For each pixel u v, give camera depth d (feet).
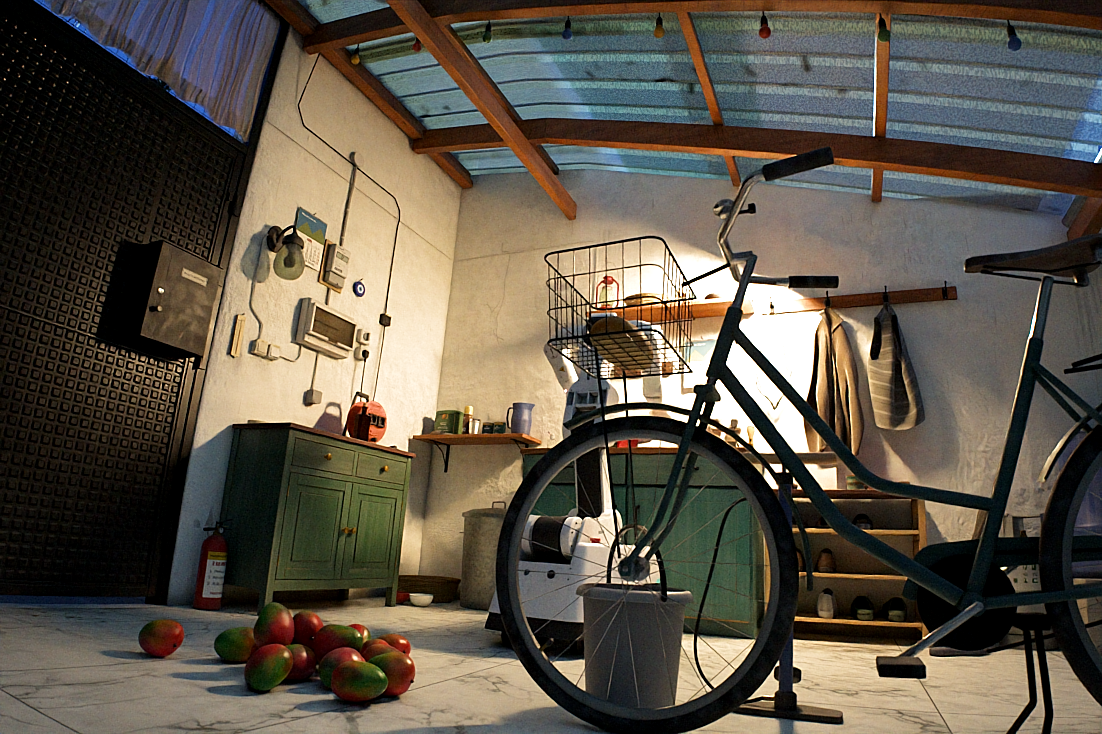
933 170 9.041
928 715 4.633
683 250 12.582
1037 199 10.147
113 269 7.658
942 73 8.081
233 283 9.296
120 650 5.038
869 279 10.999
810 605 10.057
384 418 10.973
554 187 12.764
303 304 10.499
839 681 6.028
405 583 11.561
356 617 8.833
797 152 9.927
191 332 8.261
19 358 6.564
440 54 9.163
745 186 3.866
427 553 13.122
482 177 15.194
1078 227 9.254
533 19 9.719
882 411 10.064
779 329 11.413
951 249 10.549
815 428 4.074
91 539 7.226
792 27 8.186
